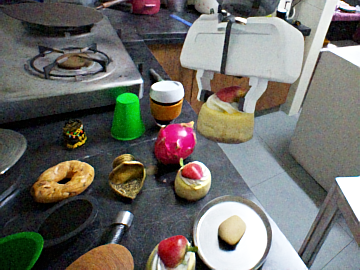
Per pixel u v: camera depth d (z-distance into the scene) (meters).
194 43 0.400
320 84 1.638
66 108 0.681
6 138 0.549
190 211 0.551
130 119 0.667
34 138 0.635
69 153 0.613
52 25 0.858
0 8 1.087
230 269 0.471
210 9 1.605
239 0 0.345
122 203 0.535
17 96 0.618
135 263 0.455
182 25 1.505
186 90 1.649
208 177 0.589
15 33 0.863
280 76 0.297
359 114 1.456
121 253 0.408
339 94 1.540
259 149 1.944
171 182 0.602
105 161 0.613
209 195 0.593
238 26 0.342
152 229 0.504
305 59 2.146
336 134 1.595
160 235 0.497
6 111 0.618
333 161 1.641
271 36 0.314
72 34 0.935
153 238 0.490
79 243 0.470
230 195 0.587
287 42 0.296
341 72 1.509
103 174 0.583
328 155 1.666
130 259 0.405
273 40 0.311
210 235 0.514
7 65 0.712
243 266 0.479
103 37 0.965
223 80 1.792
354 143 1.505
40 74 0.702
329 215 0.754
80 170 0.552
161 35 1.350
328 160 1.671
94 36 0.957
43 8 0.979
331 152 1.644
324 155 1.691
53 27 0.942
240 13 0.391
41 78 0.688
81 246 0.467
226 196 0.584
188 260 0.433
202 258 0.464
